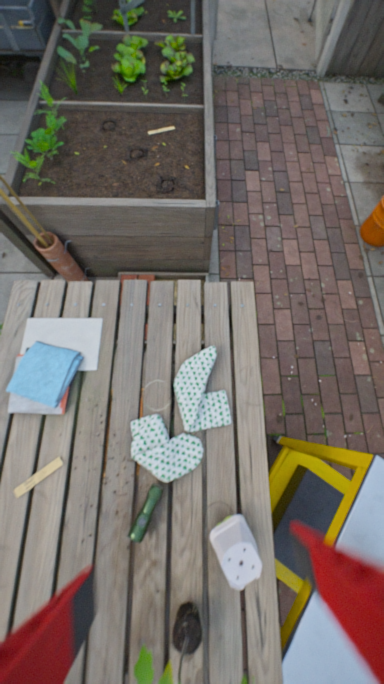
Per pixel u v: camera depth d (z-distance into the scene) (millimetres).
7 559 453
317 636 469
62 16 1419
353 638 79
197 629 396
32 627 87
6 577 445
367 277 1608
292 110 2070
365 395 1375
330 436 1304
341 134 2005
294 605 517
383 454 1287
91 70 1325
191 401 526
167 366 573
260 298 1529
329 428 1316
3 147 1826
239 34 2385
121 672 412
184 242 1240
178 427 534
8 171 1050
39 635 79
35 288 619
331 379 1394
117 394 550
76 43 1292
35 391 518
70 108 1229
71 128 1190
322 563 95
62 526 482
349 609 79
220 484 504
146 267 1438
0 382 548
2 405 534
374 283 1596
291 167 1870
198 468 512
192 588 451
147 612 438
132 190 1092
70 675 409
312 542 107
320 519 908
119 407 542
